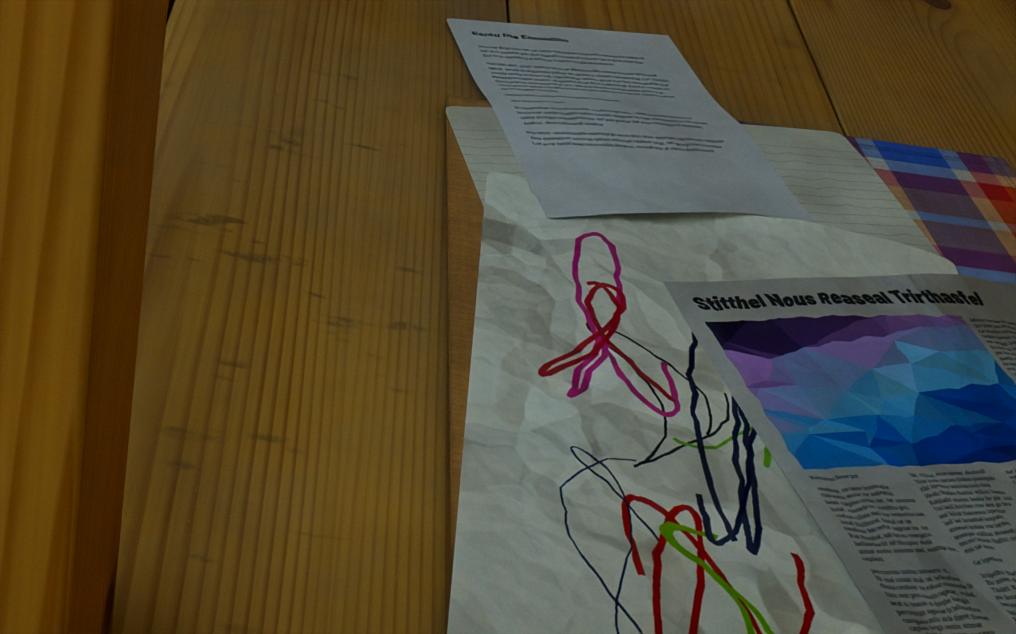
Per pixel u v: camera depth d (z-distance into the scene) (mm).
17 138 354
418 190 784
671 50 973
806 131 900
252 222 733
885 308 746
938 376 708
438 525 586
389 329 683
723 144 862
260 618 532
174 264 694
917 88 998
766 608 566
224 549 556
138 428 601
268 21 911
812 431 655
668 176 820
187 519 565
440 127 842
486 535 577
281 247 720
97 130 353
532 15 986
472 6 980
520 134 833
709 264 754
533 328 689
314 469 599
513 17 978
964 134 954
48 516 386
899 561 596
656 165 828
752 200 814
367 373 654
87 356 373
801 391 678
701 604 562
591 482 608
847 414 669
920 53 1047
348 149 805
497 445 620
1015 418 694
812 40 1032
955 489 642
